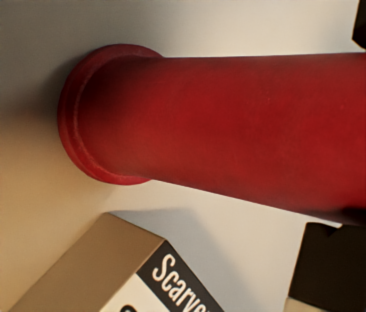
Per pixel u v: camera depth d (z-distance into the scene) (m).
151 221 0.146
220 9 0.151
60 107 0.122
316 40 0.175
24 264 0.126
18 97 0.121
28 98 0.123
